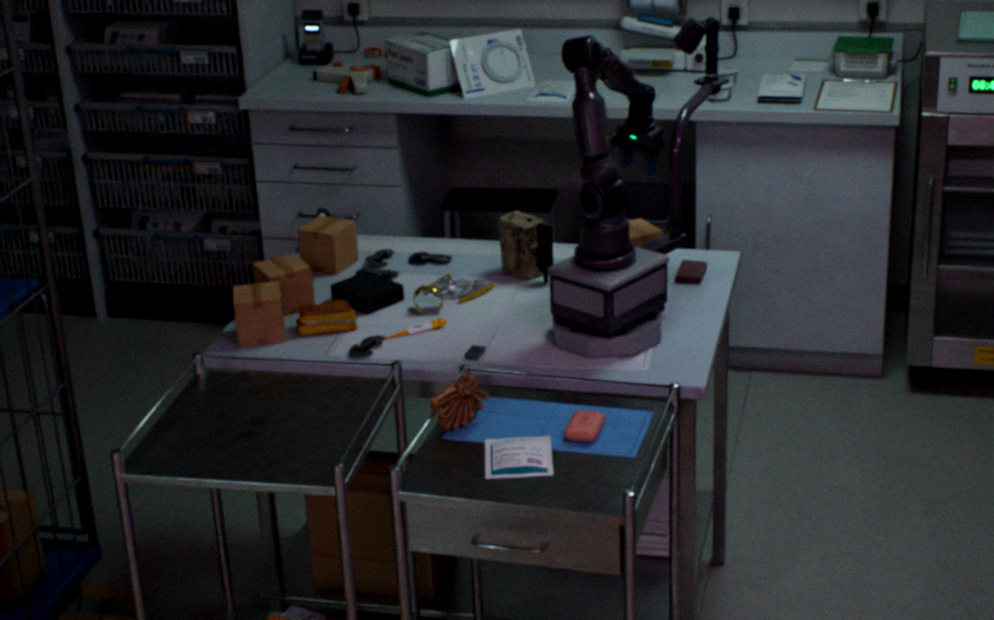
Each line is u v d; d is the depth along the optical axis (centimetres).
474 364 349.8
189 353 569.2
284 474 310.0
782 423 502.3
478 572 358.1
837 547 437.4
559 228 590.9
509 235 388.0
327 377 347.4
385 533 379.8
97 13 580.9
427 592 383.8
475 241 415.3
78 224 634.9
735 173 506.4
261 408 335.6
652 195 556.6
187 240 573.9
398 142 530.0
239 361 358.7
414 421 514.8
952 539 438.3
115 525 465.3
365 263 405.2
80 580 411.7
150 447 322.4
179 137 606.4
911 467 474.2
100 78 585.7
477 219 597.0
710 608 414.3
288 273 374.4
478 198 563.8
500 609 379.3
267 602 426.2
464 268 399.3
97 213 589.1
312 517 382.8
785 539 442.2
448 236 563.0
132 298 595.5
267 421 330.2
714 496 422.3
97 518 469.4
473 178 590.9
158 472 313.0
